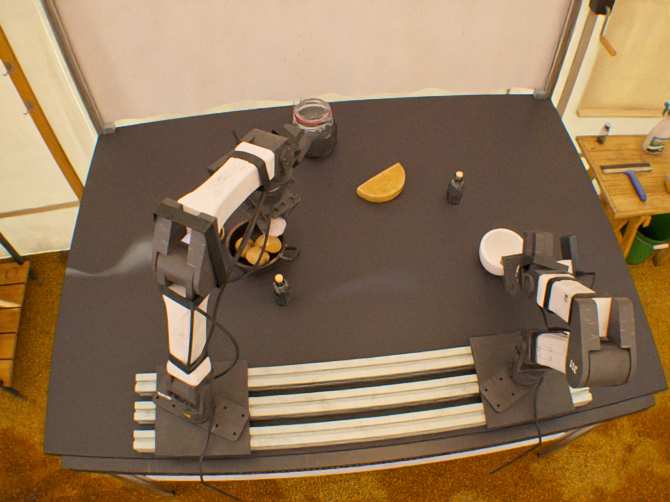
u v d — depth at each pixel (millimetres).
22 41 1327
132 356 1082
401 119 1475
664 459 1693
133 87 1397
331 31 1346
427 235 1252
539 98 1532
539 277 853
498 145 1419
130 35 1253
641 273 2179
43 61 1411
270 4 1233
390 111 1494
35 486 1658
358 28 1322
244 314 1141
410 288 1173
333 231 1261
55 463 1721
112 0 1146
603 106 1880
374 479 1734
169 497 1682
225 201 744
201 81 1418
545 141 1431
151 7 1176
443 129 1453
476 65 1450
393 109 1499
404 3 1261
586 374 627
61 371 1055
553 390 983
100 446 964
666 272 2178
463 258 1215
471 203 1305
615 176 1776
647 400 1002
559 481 1691
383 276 1191
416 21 1318
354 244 1240
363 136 1437
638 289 2133
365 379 1040
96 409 1010
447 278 1186
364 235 1254
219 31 1301
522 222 1272
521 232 1255
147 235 1261
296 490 1713
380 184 1304
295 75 1446
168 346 1097
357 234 1256
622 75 1738
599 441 1765
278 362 1079
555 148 1416
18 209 1998
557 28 1345
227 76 1437
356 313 1141
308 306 1151
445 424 961
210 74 1414
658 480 1647
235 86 1477
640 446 1735
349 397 1000
